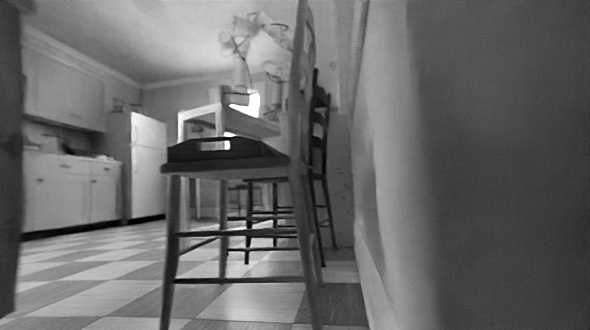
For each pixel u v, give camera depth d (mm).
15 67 659
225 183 999
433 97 179
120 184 3531
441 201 177
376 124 454
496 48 108
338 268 1130
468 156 136
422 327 245
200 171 645
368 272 675
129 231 2865
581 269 78
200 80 4601
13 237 630
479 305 135
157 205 4036
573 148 77
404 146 268
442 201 175
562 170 81
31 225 2540
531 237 95
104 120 3674
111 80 4211
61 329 732
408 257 281
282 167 639
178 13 2990
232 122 1924
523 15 93
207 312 767
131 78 4517
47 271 1369
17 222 637
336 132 1612
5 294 612
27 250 2062
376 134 462
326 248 1535
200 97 4589
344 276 1022
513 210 103
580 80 74
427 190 204
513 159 101
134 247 1882
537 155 90
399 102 277
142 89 4825
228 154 654
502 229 111
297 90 644
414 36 212
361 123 742
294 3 2927
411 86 229
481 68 119
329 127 1622
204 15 3043
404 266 303
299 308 762
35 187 2588
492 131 113
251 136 2368
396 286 362
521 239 100
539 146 89
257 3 2896
